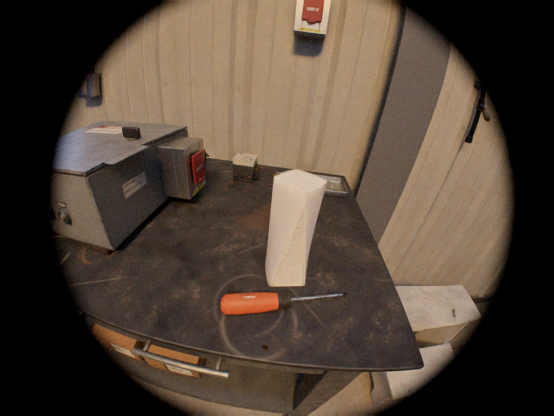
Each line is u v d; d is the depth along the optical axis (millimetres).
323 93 723
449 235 1017
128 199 368
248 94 755
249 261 393
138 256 365
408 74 581
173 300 303
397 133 677
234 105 767
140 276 329
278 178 285
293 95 751
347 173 892
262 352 256
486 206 910
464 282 1179
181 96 778
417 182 884
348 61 676
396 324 306
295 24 566
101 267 328
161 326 265
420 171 855
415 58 554
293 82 727
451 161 801
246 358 248
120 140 398
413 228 989
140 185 399
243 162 651
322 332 288
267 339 272
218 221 489
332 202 635
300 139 833
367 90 719
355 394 824
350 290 359
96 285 295
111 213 328
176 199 551
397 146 700
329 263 412
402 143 693
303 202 264
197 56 700
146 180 416
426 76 576
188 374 632
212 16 628
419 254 1098
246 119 801
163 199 492
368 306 333
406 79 589
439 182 854
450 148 776
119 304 278
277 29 642
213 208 534
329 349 267
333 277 382
